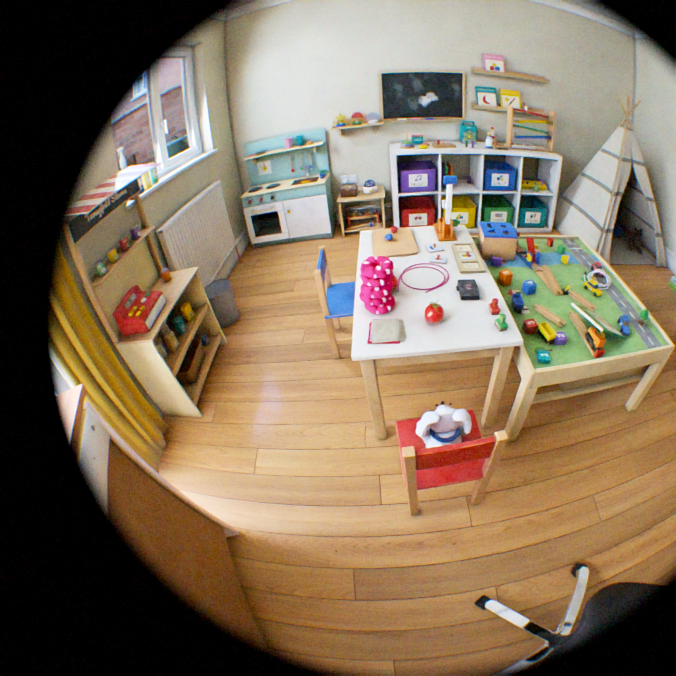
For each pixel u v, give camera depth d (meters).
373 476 1.254
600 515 1.025
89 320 0.826
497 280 1.503
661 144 2.196
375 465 1.295
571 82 2.295
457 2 1.776
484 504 1.143
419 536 1.050
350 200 2.643
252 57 1.899
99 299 0.947
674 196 2.243
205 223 1.938
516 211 2.791
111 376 0.914
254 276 2.455
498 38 2.032
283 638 0.655
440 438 0.930
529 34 1.981
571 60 2.130
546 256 1.681
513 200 2.819
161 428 1.277
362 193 2.754
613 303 1.364
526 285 1.398
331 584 0.878
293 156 2.597
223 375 1.663
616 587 0.429
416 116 2.519
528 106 2.492
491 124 2.613
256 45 1.825
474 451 0.823
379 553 0.994
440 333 1.094
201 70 1.558
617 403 1.457
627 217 2.943
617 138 2.176
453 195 3.063
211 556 0.693
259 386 1.614
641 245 2.654
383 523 1.093
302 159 2.630
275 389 1.602
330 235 2.880
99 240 0.947
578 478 1.180
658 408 1.391
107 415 0.855
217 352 1.803
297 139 2.420
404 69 2.223
